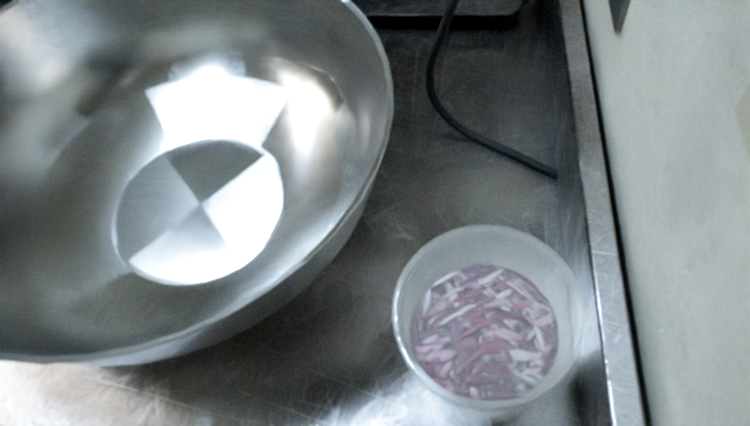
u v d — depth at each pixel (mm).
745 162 278
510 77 692
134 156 629
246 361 517
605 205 479
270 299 424
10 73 574
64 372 514
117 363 420
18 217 555
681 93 359
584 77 555
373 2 694
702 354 326
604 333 422
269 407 495
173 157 635
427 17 750
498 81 689
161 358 432
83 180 601
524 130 649
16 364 519
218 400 499
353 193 554
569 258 540
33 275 526
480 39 727
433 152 635
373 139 556
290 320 536
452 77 693
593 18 597
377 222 590
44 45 589
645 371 425
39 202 572
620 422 389
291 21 619
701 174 329
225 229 586
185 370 513
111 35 623
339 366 513
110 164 617
